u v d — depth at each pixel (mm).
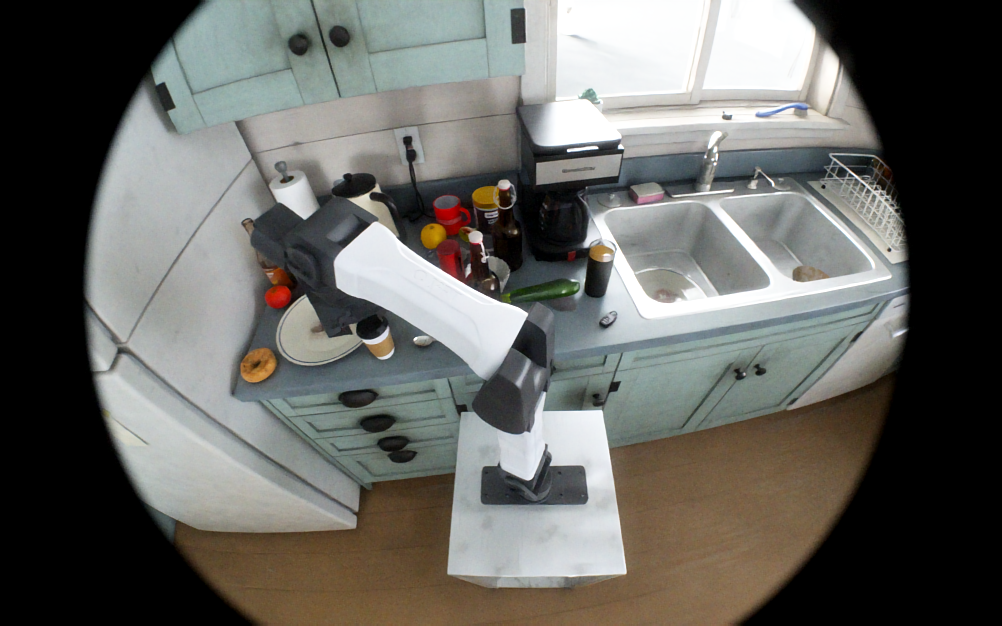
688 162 1168
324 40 568
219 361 750
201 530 1308
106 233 482
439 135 1037
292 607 1128
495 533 612
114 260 500
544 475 601
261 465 831
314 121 955
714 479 1364
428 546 1284
